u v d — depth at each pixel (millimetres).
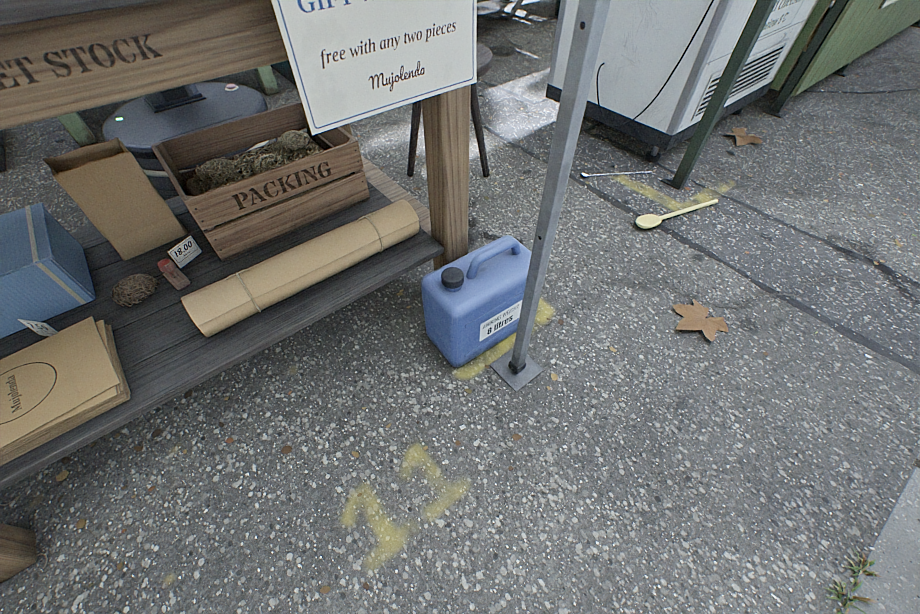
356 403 944
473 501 804
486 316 900
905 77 2205
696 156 1411
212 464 853
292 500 806
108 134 1268
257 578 721
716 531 768
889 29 2200
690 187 1521
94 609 693
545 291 1175
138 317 810
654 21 1340
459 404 942
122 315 813
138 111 1373
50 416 634
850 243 1309
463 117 737
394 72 561
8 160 1667
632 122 1571
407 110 1960
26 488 823
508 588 711
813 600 698
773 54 1619
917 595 704
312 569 730
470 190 1513
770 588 709
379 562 737
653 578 719
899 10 2083
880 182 1538
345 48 501
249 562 737
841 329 1080
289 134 1020
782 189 1510
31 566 735
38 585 716
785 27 1535
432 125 743
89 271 897
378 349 1044
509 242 888
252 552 748
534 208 1438
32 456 628
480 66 1107
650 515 786
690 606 693
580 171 1597
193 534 767
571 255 1276
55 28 382
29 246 765
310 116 524
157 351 756
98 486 825
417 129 1405
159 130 1283
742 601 697
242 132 1033
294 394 960
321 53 487
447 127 728
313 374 996
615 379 984
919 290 1172
